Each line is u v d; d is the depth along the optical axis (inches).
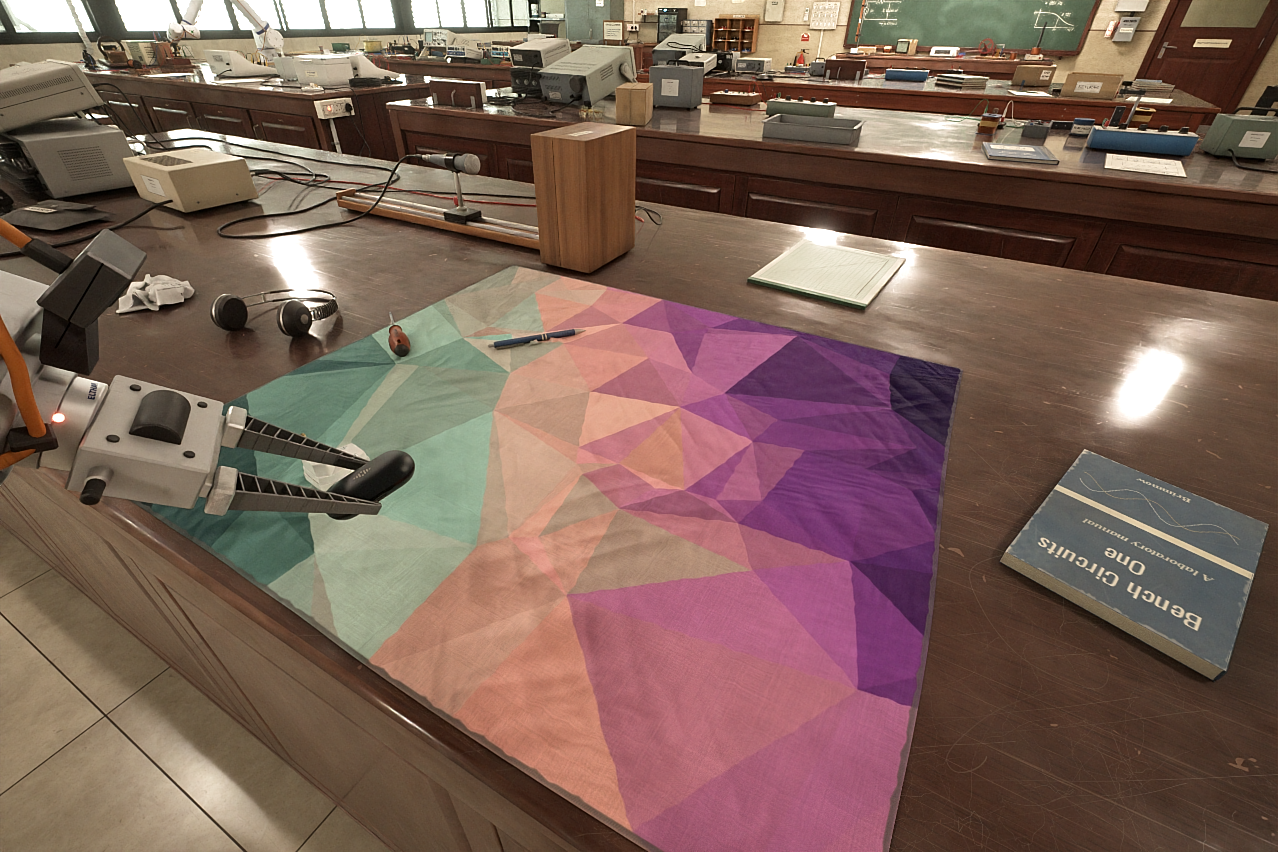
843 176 83.09
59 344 12.81
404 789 25.34
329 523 20.89
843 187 84.50
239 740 48.33
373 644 16.92
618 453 24.43
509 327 34.12
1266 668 16.63
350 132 139.20
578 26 397.82
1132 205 69.21
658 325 34.54
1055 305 37.65
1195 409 27.71
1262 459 24.59
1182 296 39.10
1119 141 81.51
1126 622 17.43
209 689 43.81
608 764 14.28
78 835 42.67
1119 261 73.13
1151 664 16.70
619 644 17.02
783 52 362.13
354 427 25.76
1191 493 21.95
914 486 22.89
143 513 21.28
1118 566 18.98
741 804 13.59
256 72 162.74
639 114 95.76
